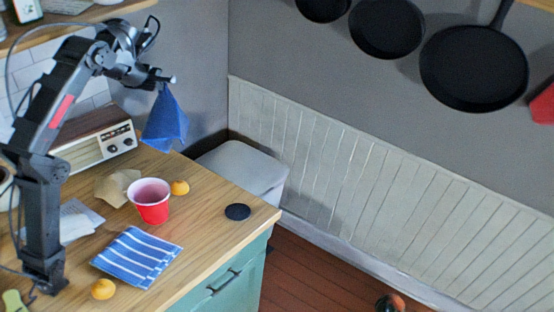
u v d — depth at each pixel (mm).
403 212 1660
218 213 1149
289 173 1932
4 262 981
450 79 1142
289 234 2176
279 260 2058
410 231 1705
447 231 1583
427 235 1662
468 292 1730
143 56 1351
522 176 1252
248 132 1917
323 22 1229
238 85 1755
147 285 965
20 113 1121
